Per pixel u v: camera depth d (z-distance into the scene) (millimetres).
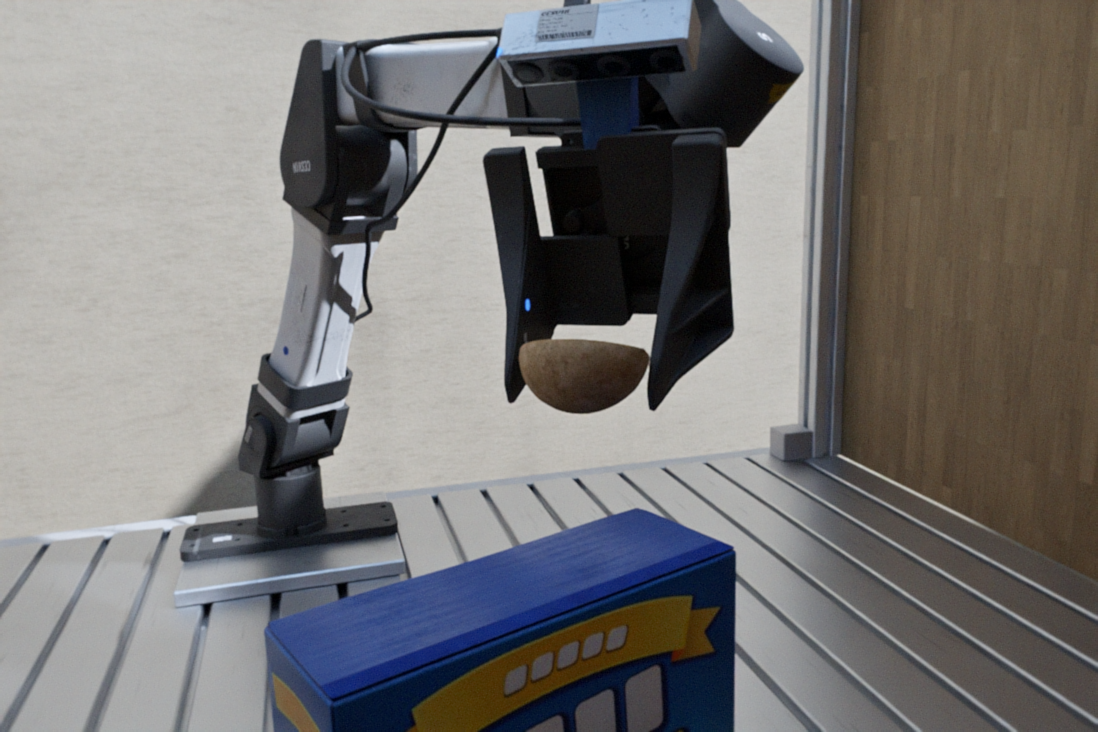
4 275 1217
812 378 1100
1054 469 804
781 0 1448
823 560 824
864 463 1079
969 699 609
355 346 1364
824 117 1031
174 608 768
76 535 946
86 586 819
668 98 485
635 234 442
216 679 656
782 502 971
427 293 1379
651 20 394
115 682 680
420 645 278
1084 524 779
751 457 1127
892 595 754
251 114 1262
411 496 1021
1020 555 826
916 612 725
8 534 1281
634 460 1533
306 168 685
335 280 743
